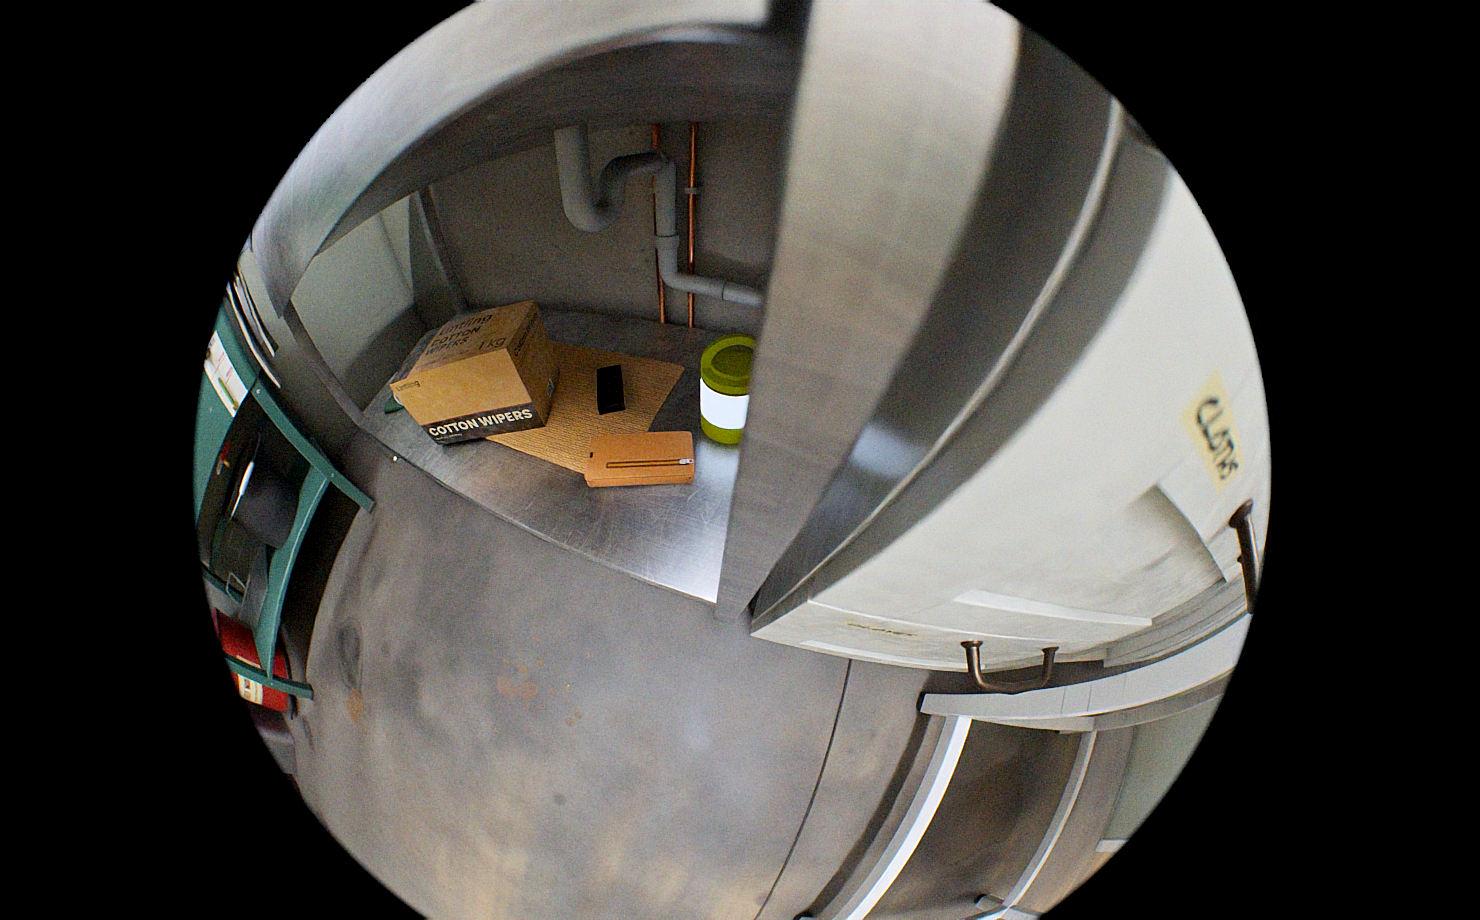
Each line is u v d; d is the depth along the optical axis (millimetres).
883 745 414
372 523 529
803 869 265
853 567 129
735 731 434
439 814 195
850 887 222
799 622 250
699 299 641
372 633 383
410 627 427
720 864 275
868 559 115
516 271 649
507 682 425
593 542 397
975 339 66
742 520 154
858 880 232
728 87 80
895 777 373
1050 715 174
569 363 577
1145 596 80
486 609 492
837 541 159
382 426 471
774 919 178
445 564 523
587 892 187
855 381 73
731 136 335
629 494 440
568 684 447
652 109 142
